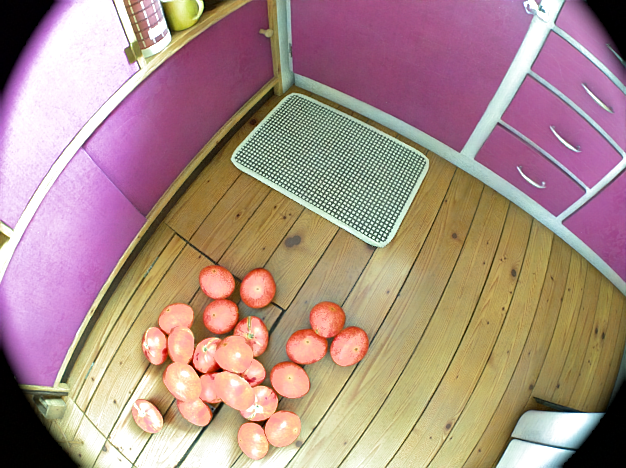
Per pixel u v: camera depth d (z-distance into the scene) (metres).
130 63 0.459
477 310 0.789
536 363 0.713
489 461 0.592
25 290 0.412
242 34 0.725
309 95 1.082
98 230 0.603
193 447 0.614
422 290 0.813
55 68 0.306
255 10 0.701
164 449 0.598
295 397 0.643
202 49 0.635
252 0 0.663
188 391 0.573
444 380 0.712
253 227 0.874
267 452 0.627
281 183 0.921
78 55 0.338
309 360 0.681
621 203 0.545
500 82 0.595
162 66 0.558
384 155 0.976
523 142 0.684
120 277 0.780
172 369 0.580
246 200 0.907
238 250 0.846
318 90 1.063
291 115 1.031
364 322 0.778
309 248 0.854
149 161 0.688
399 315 0.786
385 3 0.596
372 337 0.762
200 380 0.633
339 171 0.948
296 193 0.910
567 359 0.707
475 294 0.809
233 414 0.667
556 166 0.661
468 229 0.889
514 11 0.423
